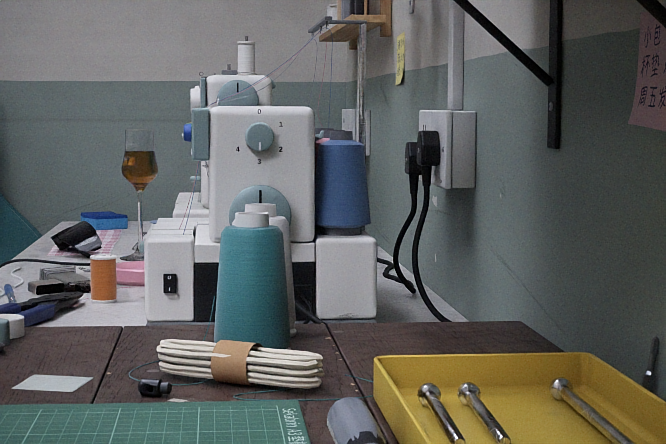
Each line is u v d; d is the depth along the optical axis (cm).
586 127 93.5
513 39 116.1
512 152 116.8
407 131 179.9
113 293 146.7
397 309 143.0
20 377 87.8
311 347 99.6
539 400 80.0
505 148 119.6
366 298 127.5
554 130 100.5
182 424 73.9
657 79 78.2
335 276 127.0
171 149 259.8
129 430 72.4
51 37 255.2
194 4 257.5
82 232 190.8
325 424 75.3
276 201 123.1
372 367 92.0
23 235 255.7
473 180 133.1
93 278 146.1
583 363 82.7
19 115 256.1
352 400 70.5
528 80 110.7
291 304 104.1
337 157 128.0
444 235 151.4
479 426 73.4
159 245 124.9
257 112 124.7
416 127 171.9
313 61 261.1
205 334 96.1
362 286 127.4
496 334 105.6
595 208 91.4
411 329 107.9
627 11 84.0
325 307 127.2
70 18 255.2
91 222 233.5
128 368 91.1
